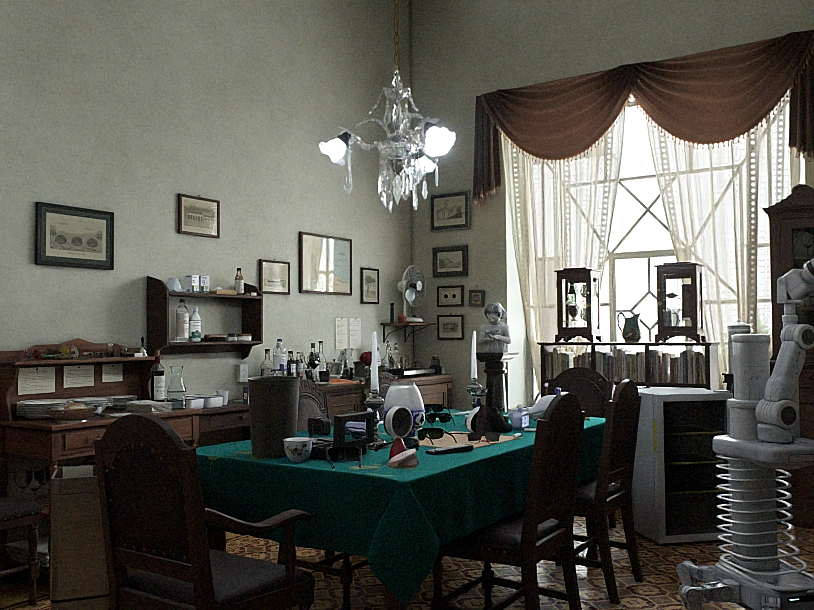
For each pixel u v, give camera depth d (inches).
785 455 110.68
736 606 134.54
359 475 99.96
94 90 172.56
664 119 222.16
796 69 203.72
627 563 159.81
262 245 215.46
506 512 118.96
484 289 262.02
